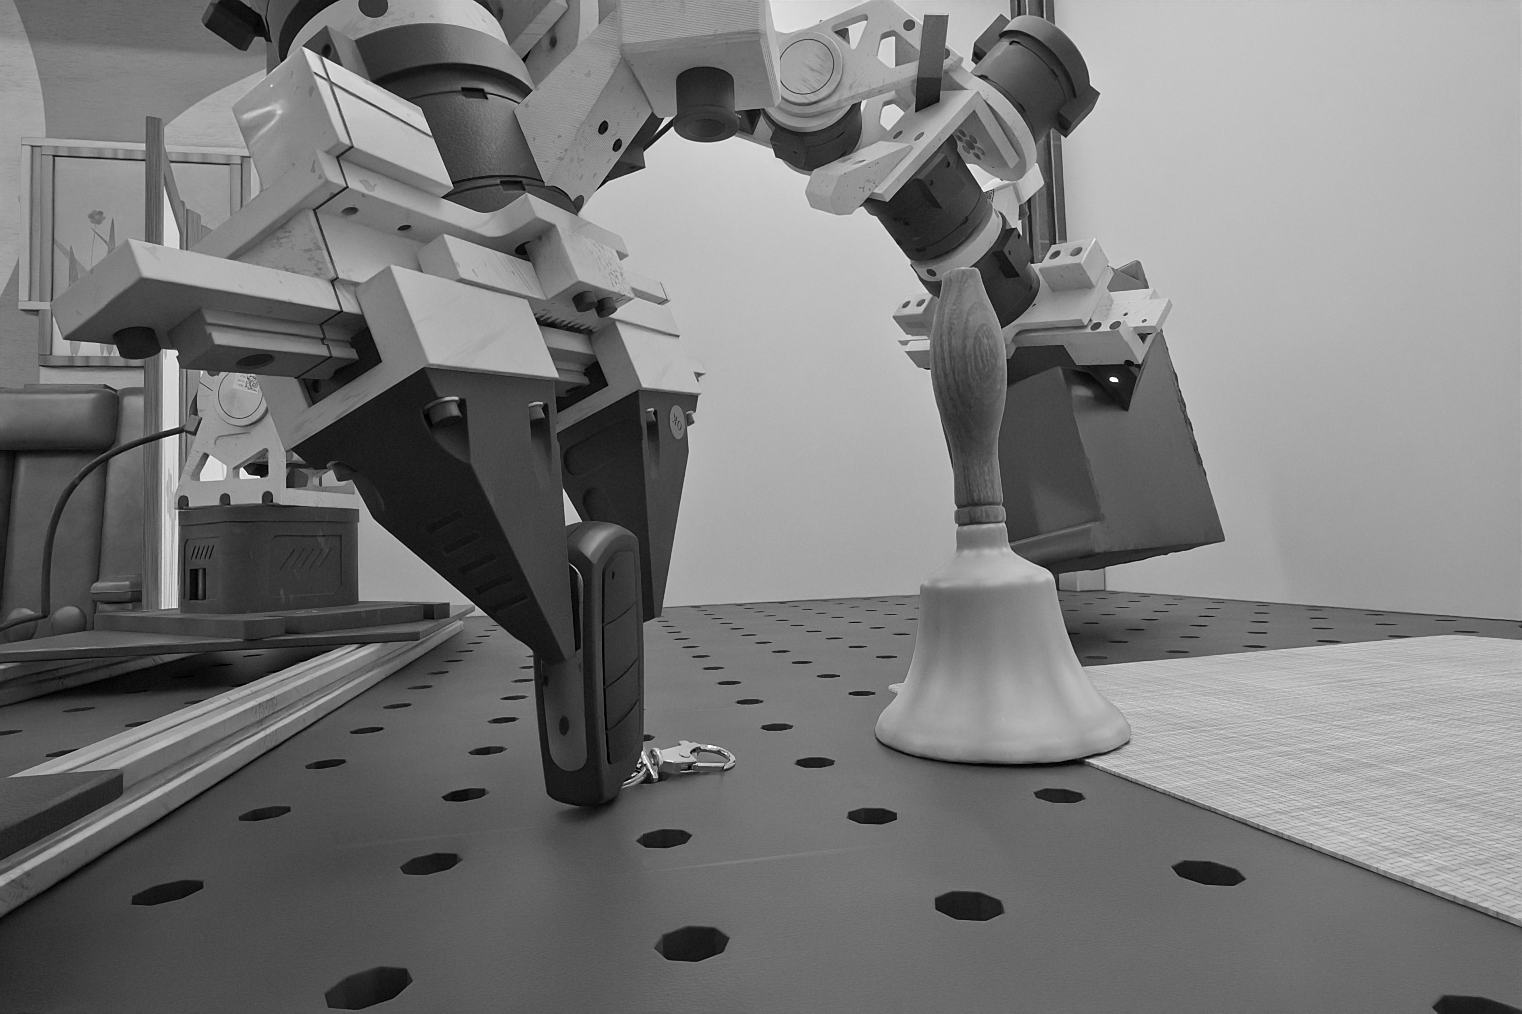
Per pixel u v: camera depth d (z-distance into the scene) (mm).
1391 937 131
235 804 224
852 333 993
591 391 232
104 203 2334
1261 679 353
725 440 952
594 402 231
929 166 437
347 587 539
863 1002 118
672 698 361
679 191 958
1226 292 769
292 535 510
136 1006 123
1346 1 643
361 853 184
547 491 183
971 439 272
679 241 955
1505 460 539
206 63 2413
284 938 144
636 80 208
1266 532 729
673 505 245
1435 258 580
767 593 952
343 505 555
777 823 194
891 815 201
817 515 970
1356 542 644
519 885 163
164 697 411
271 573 499
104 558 1914
